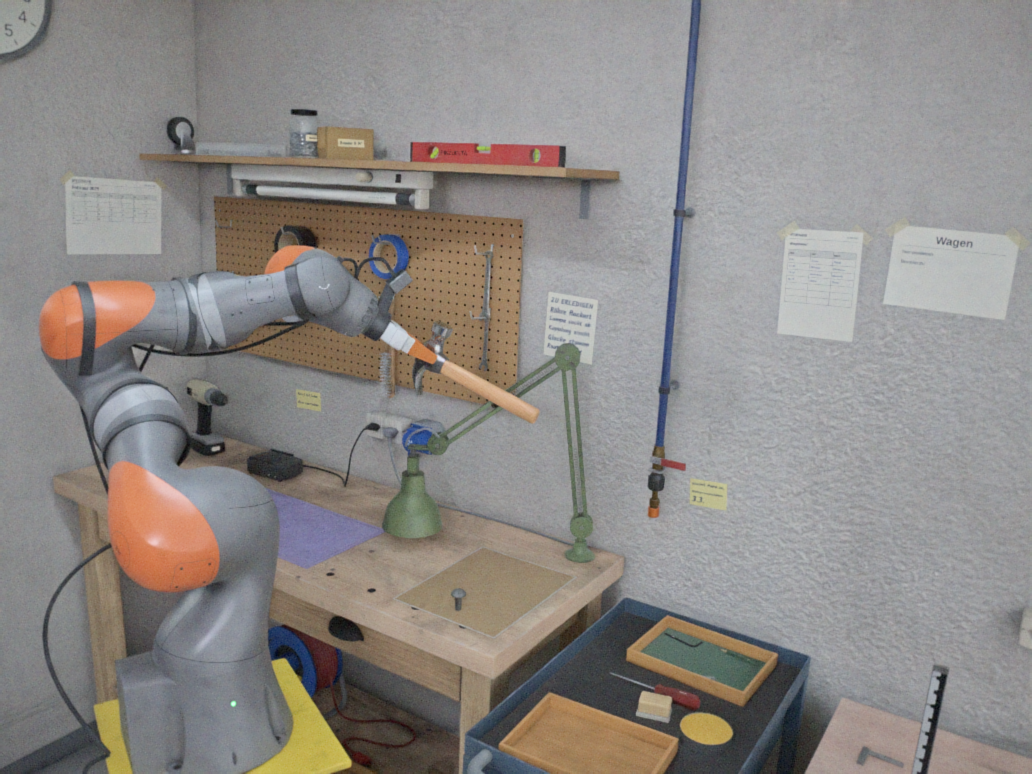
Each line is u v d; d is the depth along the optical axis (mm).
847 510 1719
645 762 1421
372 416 2330
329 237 2325
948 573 1633
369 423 2341
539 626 1710
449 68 2045
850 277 1635
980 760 1542
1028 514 1538
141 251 2488
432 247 2141
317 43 2256
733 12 1663
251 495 1259
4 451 2246
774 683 1672
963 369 1555
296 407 2554
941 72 1486
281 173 2130
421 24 2066
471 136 2046
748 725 1537
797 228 1673
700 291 1806
